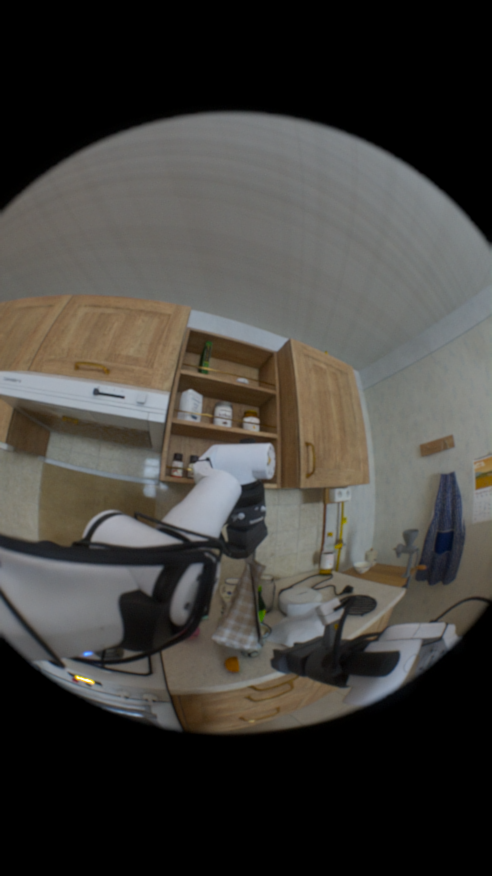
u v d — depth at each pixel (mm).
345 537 1107
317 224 544
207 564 124
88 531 142
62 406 372
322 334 1325
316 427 814
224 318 1271
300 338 1407
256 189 410
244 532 347
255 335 1318
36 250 412
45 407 376
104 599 70
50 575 52
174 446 900
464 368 641
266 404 1034
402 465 1140
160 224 582
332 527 1092
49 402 352
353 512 1190
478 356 500
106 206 381
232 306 1169
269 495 1001
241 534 346
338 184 279
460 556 392
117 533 142
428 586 519
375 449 1429
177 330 711
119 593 83
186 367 1038
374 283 781
